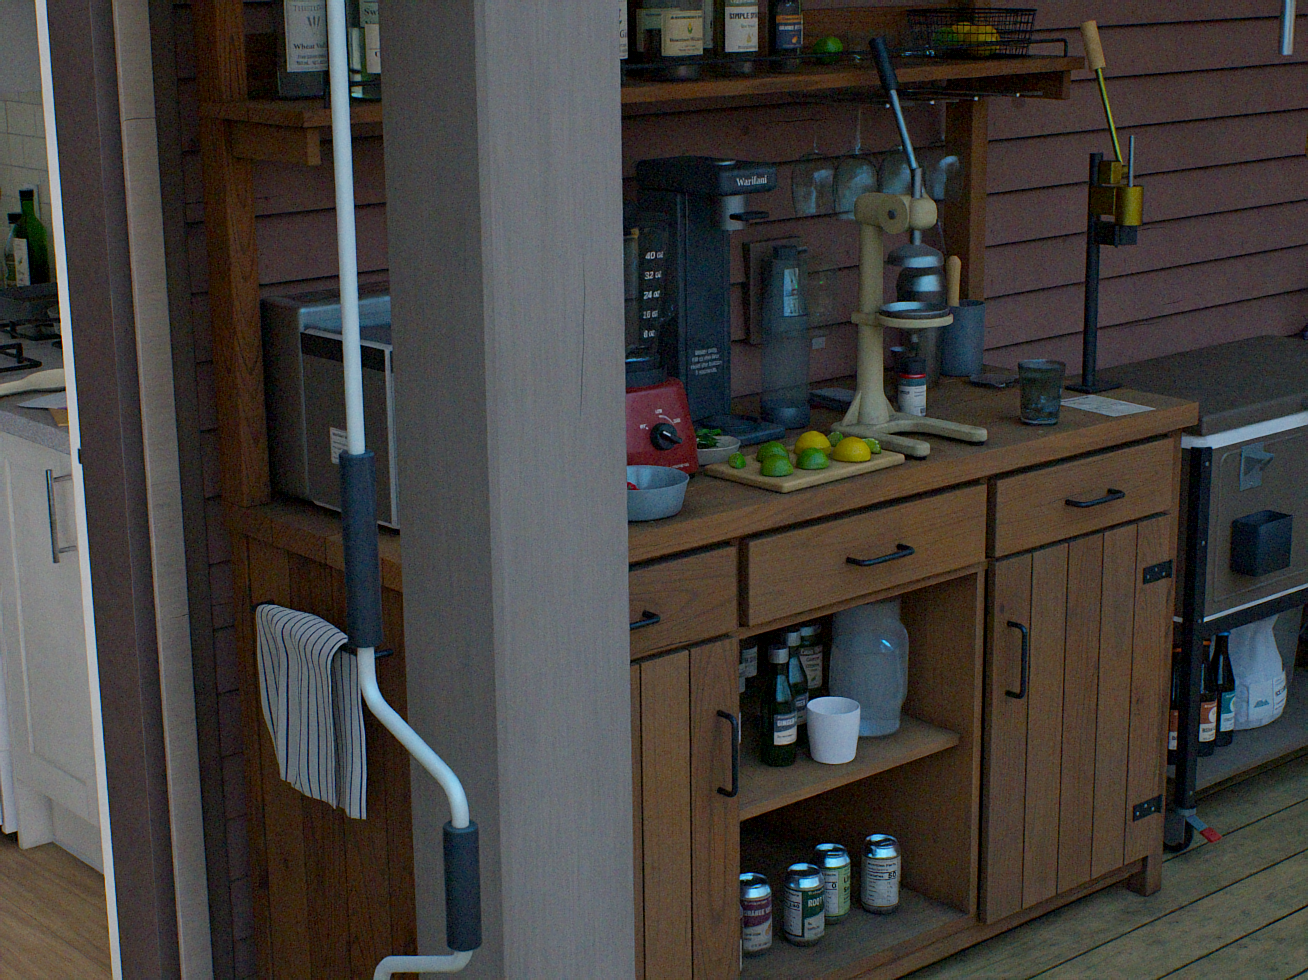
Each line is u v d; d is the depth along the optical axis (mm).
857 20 3898
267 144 3022
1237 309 4923
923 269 3944
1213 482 4074
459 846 1523
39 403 3995
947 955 3846
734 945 3341
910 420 3619
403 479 1831
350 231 1511
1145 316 4693
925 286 3936
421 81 1716
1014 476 3576
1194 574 4093
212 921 3424
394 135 1756
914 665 3731
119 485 3201
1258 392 4224
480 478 1746
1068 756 3801
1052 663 3725
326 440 3125
